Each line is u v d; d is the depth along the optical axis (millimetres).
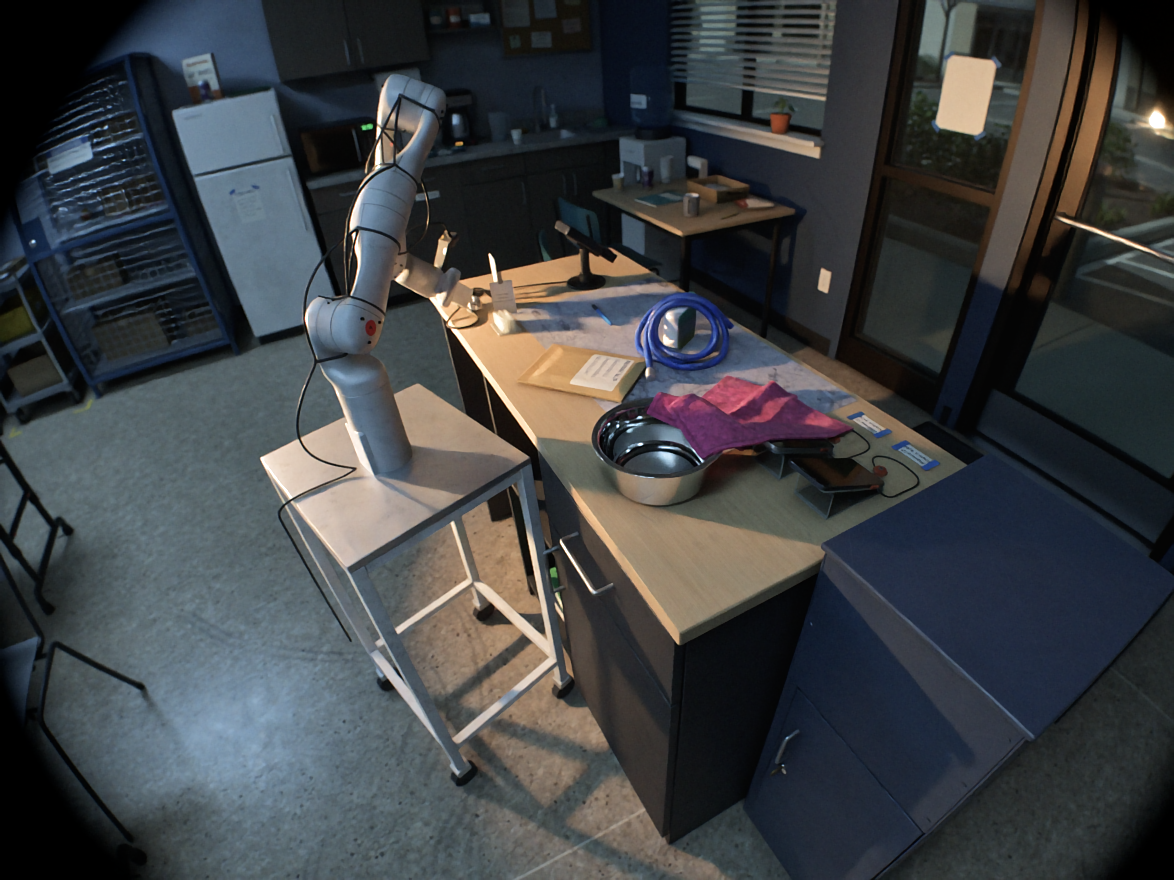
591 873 1262
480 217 3742
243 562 2060
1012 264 2054
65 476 2507
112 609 1877
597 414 1083
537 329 1376
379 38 3096
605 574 917
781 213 2813
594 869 1269
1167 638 1630
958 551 725
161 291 3478
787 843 1178
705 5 3007
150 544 2138
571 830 1341
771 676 970
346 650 1760
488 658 1732
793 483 911
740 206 2825
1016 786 1345
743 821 1342
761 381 1155
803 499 881
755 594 745
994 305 2178
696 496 894
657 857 1286
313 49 2965
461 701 1622
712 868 1261
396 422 1031
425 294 1293
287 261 3299
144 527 2217
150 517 2265
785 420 1035
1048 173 1824
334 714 1588
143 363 3130
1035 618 635
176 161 3094
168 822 1312
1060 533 738
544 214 3942
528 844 1316
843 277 2835
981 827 1277
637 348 1258
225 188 2924
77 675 1650
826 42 2440
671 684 800
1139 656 1596
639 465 957
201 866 1232
